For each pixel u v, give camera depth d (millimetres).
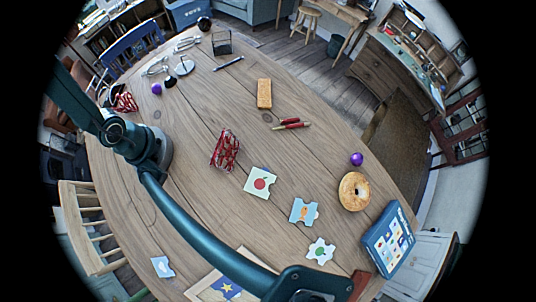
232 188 394
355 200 351
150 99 467
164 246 319
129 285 672
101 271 182
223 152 423
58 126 719
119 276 681
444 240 418
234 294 282
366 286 295
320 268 329
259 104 461
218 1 1608
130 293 636
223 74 513
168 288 269
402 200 401
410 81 928
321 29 1727
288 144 442
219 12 1963
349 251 345
